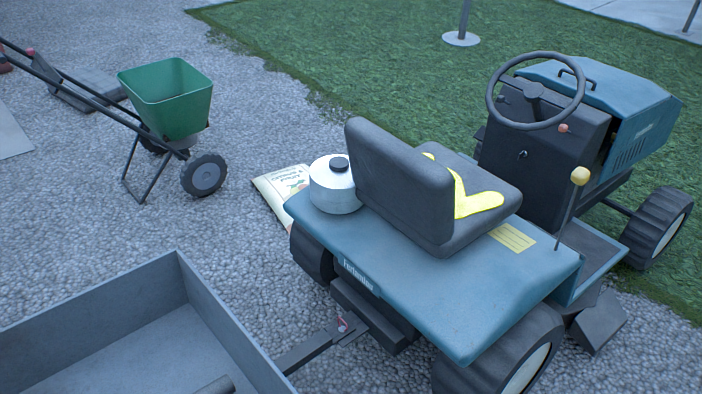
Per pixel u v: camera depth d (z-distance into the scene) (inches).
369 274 63.28
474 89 145.36
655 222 84.63
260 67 152.59
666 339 82.09
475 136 93.59
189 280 64.20
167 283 65.40
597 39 174.82
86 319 60.06
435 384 64.66
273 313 83.83
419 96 141.45
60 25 171.96
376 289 62.43
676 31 180.99
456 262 62.43
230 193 107.15
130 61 153.13
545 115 75.34
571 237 81.86
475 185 65.85
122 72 100.81
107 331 63.00
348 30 176.02
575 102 66.46
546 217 80.62
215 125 127.31
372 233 67.26
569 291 69.70
